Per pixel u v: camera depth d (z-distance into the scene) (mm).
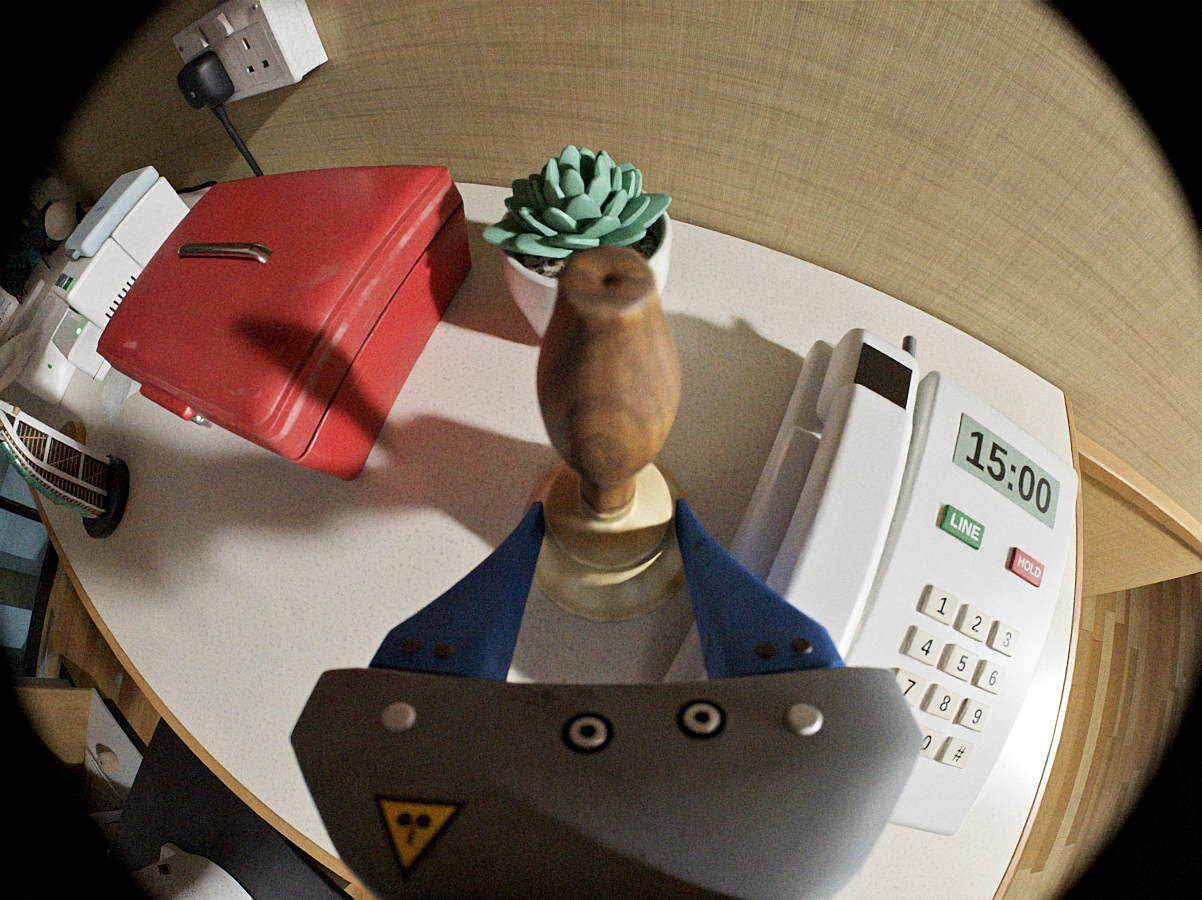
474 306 249
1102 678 819
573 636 183
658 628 184
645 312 52
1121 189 96
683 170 238
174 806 194
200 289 163
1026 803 129
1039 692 155
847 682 64
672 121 208
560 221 159
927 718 135
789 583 135
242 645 177
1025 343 221
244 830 198
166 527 200
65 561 186
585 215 160
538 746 57
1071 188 118
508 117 235
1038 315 196
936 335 241
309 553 196
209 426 195
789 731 56
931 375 179
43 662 823
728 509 203
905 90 134
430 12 165
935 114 136
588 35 169
